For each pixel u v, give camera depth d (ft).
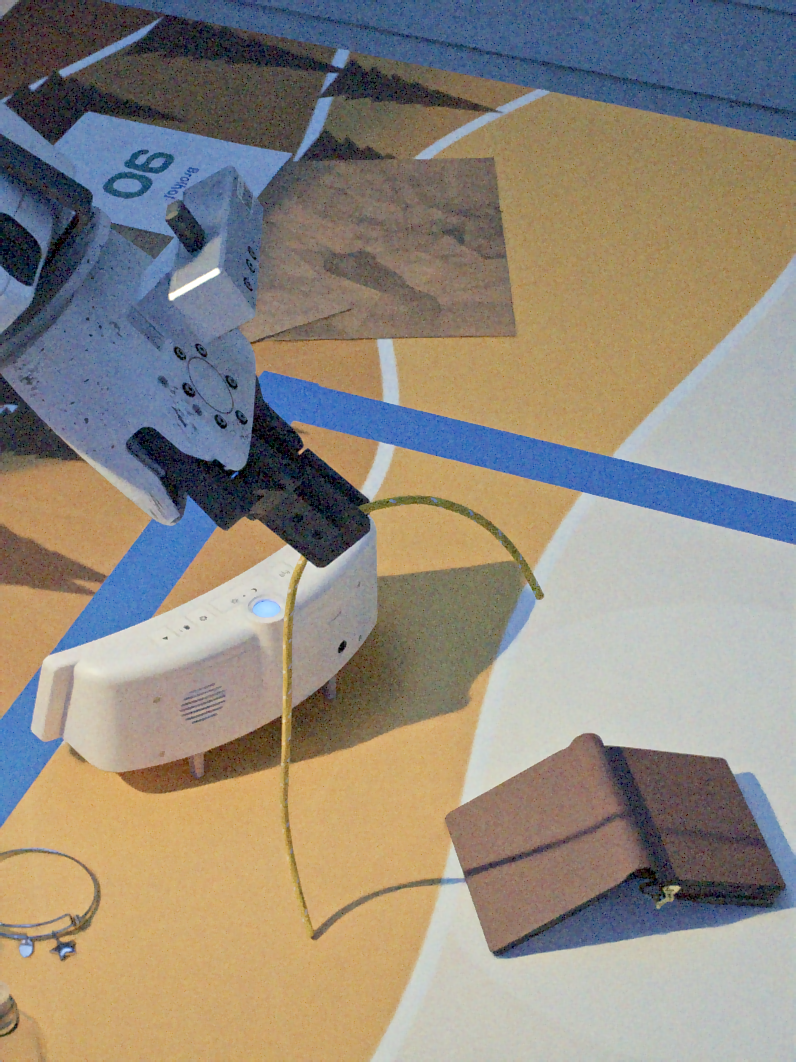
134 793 4.095
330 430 4.884
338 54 6.100
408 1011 3.734
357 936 3.851
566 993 3.763
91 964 3.806
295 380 5.015
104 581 4.521
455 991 3.765
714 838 3.909
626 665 4.345
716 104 8.541
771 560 4.572
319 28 9.006
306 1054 3.670
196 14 9.183
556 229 5.468
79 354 2.970
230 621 3.976
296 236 5.436
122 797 4.088
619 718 4.239
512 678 4.318
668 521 4.661
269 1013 3.731
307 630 4.070
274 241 5.413
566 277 5.317
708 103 8.551
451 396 4.974
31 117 5.852
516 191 5.594
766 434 4.877
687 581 4.524
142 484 3.063
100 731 3.969
